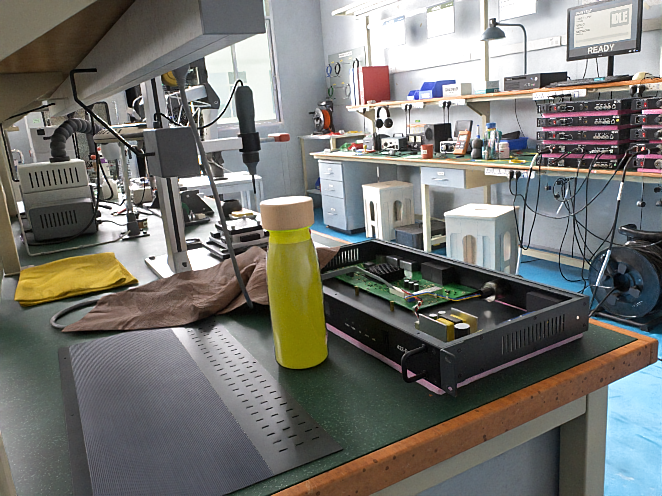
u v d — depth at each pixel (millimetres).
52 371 710
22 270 1195
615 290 2577
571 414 624
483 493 644
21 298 991
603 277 2578
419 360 583
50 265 1209
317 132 5820
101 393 637
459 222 3124
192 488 459
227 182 2657
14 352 783
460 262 831
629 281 2563
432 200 4866
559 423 616
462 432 518
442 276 846
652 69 3008
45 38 770
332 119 5746
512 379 591
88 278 1097
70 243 1510
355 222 4833
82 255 1353
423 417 535
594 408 642
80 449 529
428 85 4250
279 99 5859
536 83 3263
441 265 865
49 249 1456
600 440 659
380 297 838
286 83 5861
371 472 473
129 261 1252
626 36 2927
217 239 1181
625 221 3315
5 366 738
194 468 485
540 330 623
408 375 613
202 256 1189
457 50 4255
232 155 5716
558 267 3467
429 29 4319
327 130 5906
